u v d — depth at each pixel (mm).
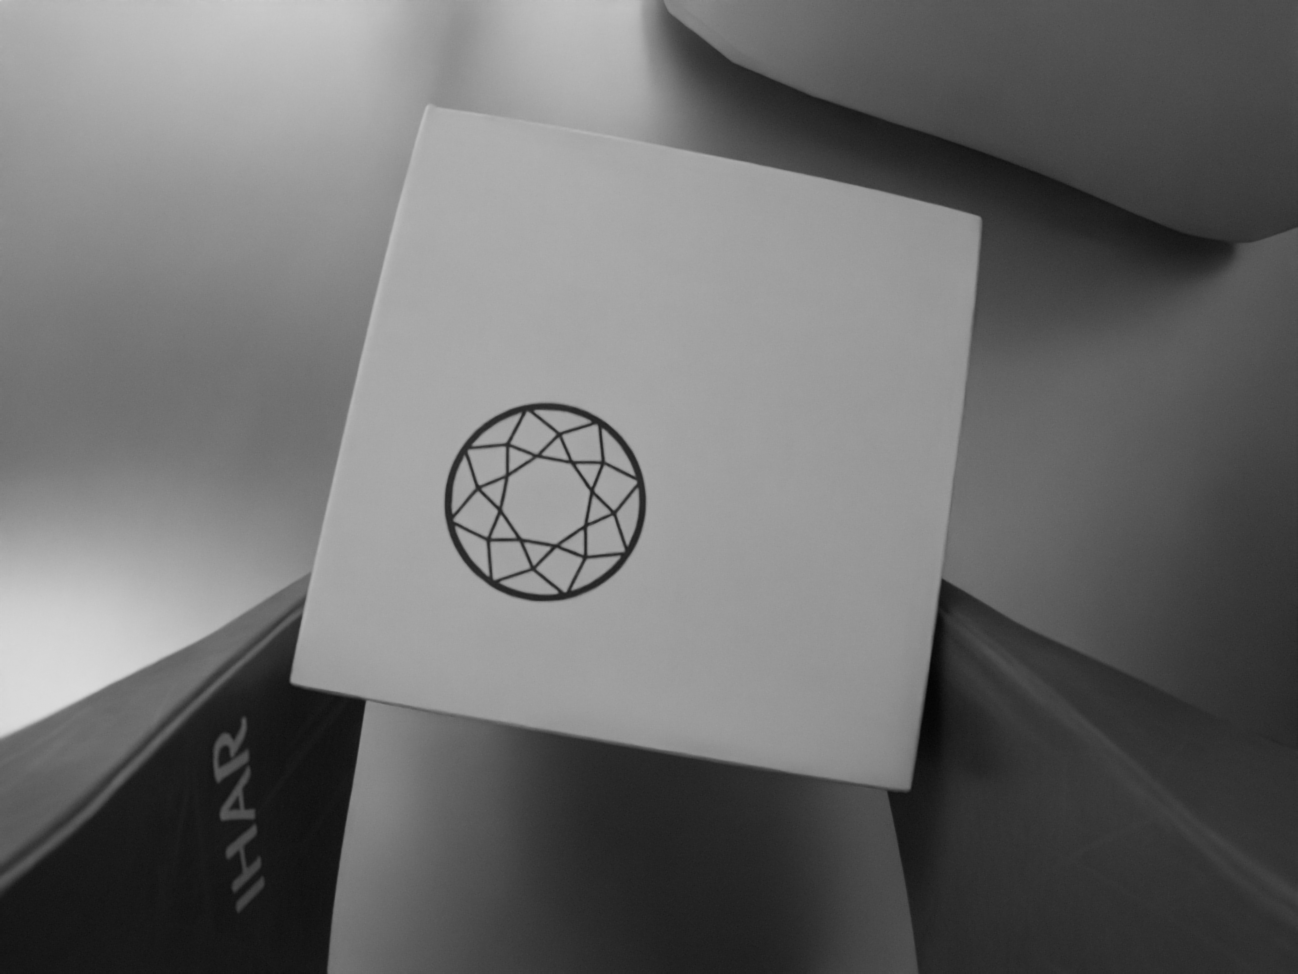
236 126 126
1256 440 130
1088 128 106
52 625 115
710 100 131
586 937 115
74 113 125
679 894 116
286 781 72
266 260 124
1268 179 106
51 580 116
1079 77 96
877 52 107
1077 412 128
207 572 118
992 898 64
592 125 129
